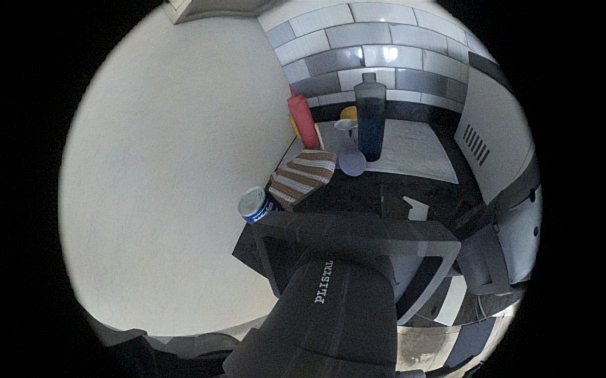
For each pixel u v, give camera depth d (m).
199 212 0.208
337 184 0.276
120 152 0.058
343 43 0.182
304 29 0.163
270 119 0.337
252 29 0.144
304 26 0.152
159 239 0.136
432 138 0.230
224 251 0.268
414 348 0.323
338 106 0.387
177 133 0.140
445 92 0.140
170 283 0.144
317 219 0.058
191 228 0.194
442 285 0.090
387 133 0.302
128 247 0.080
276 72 0.298
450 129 0.212
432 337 0.294
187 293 0.173
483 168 0.084
